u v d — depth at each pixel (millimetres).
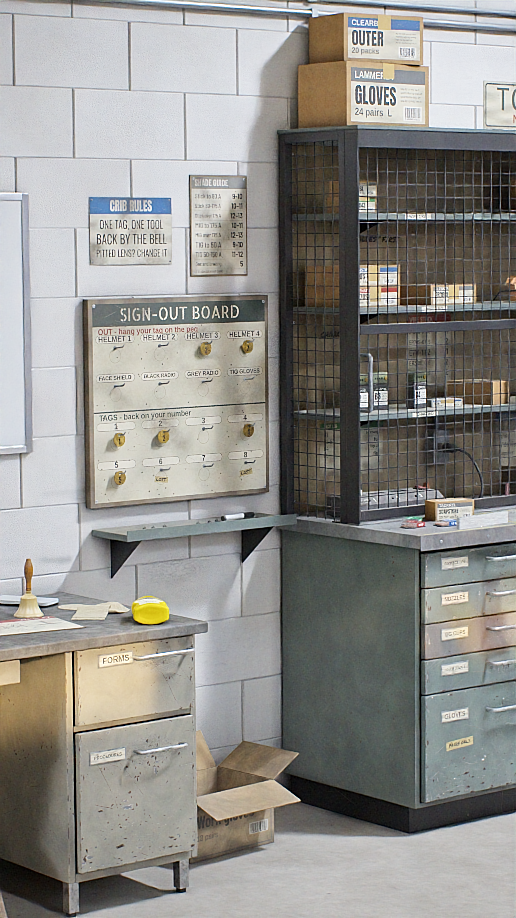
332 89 7038
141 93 6839
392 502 7216
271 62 7139
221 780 6983
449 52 7606
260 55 7110
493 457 7844
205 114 6992
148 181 6877
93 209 6755
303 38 7212
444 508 7070
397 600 6861
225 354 7064
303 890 6322
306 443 7318
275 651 7311
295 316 7254
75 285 6742
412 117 7187
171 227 6936
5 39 6530
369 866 6560
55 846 6078
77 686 5989
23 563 6689
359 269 6950
